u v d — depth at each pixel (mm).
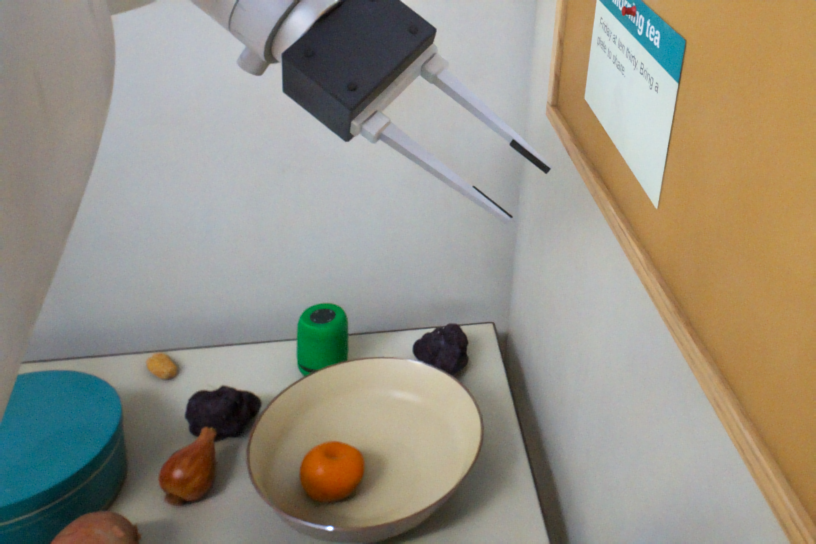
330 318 946
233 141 949
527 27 1005
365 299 1071
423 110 1003
